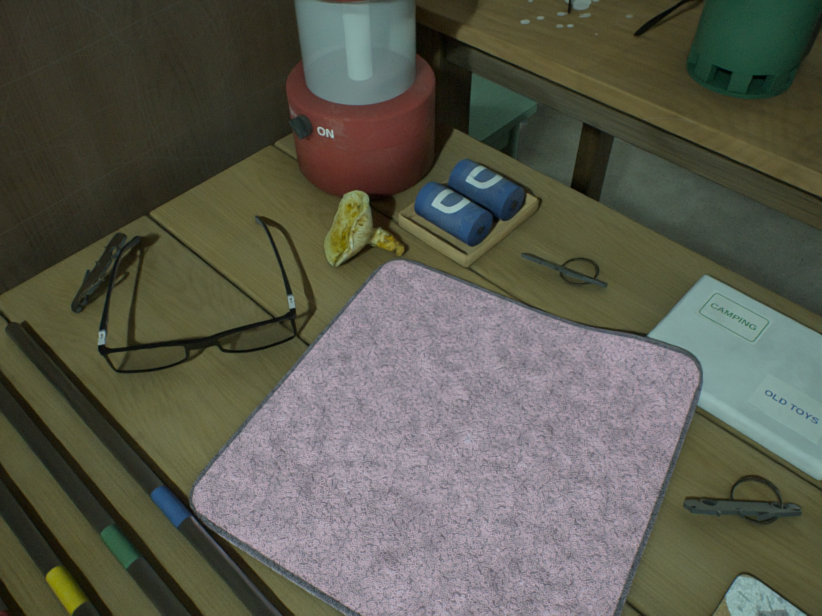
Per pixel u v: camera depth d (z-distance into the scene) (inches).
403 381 19.75
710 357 19.64
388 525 16.93
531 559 16.34
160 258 23.46
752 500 17.43
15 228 23.46
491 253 23.43
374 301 21.80
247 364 20.45
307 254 23.51
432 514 17.07
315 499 17.40
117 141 24.59
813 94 23.90
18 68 20.94
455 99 34.33
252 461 18.13
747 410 18.46
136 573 15.98
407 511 17.16
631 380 19.45
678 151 26.24
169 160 26.60
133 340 21.11
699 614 15.63
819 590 15.95
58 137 22.94
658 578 16.17
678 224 70.07
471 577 16.07
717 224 70.00
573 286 22.37
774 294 22.03
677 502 17.41
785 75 23.35
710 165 25.63
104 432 18.46
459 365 20.10
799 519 17.08
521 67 26.73
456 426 18.74
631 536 16.68
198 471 18.15
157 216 24.92
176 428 19.03
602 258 23.20
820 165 21.28
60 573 15.99
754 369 19.34
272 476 17.83
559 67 25.46
